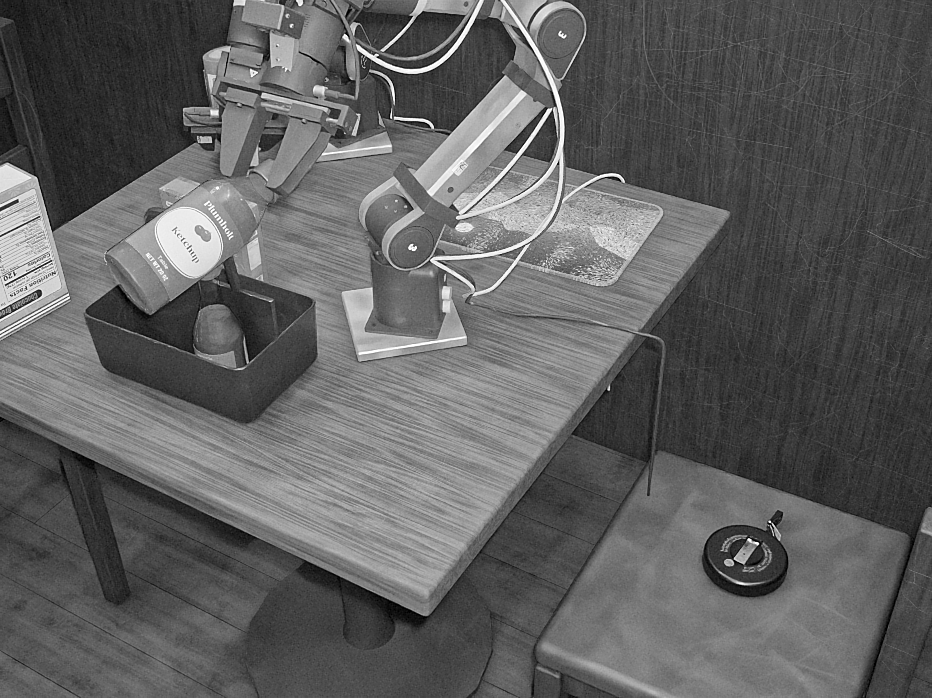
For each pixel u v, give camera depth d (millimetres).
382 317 1425
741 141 1856
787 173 1844
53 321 1477
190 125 1619
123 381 1381
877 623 1430
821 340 1979
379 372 1386
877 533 1543
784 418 2109
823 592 1467
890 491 2074
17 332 1460
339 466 1262
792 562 1507
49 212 2168
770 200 1886
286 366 1338
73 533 2224
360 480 1244
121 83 2556
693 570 1499
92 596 2103
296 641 1991
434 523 1194
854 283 1888
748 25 1747
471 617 2032
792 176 1843
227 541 2201
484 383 1367
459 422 1314
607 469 2335
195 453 1282
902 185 1757
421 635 1992
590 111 1971
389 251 1337
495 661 1977
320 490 1234
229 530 2223
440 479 1244
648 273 1537
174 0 2336
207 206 1113
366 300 1477
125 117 2611
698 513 1577
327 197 1703
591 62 1919
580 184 1720
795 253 1914
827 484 2139
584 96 1962
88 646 2016
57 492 2311
